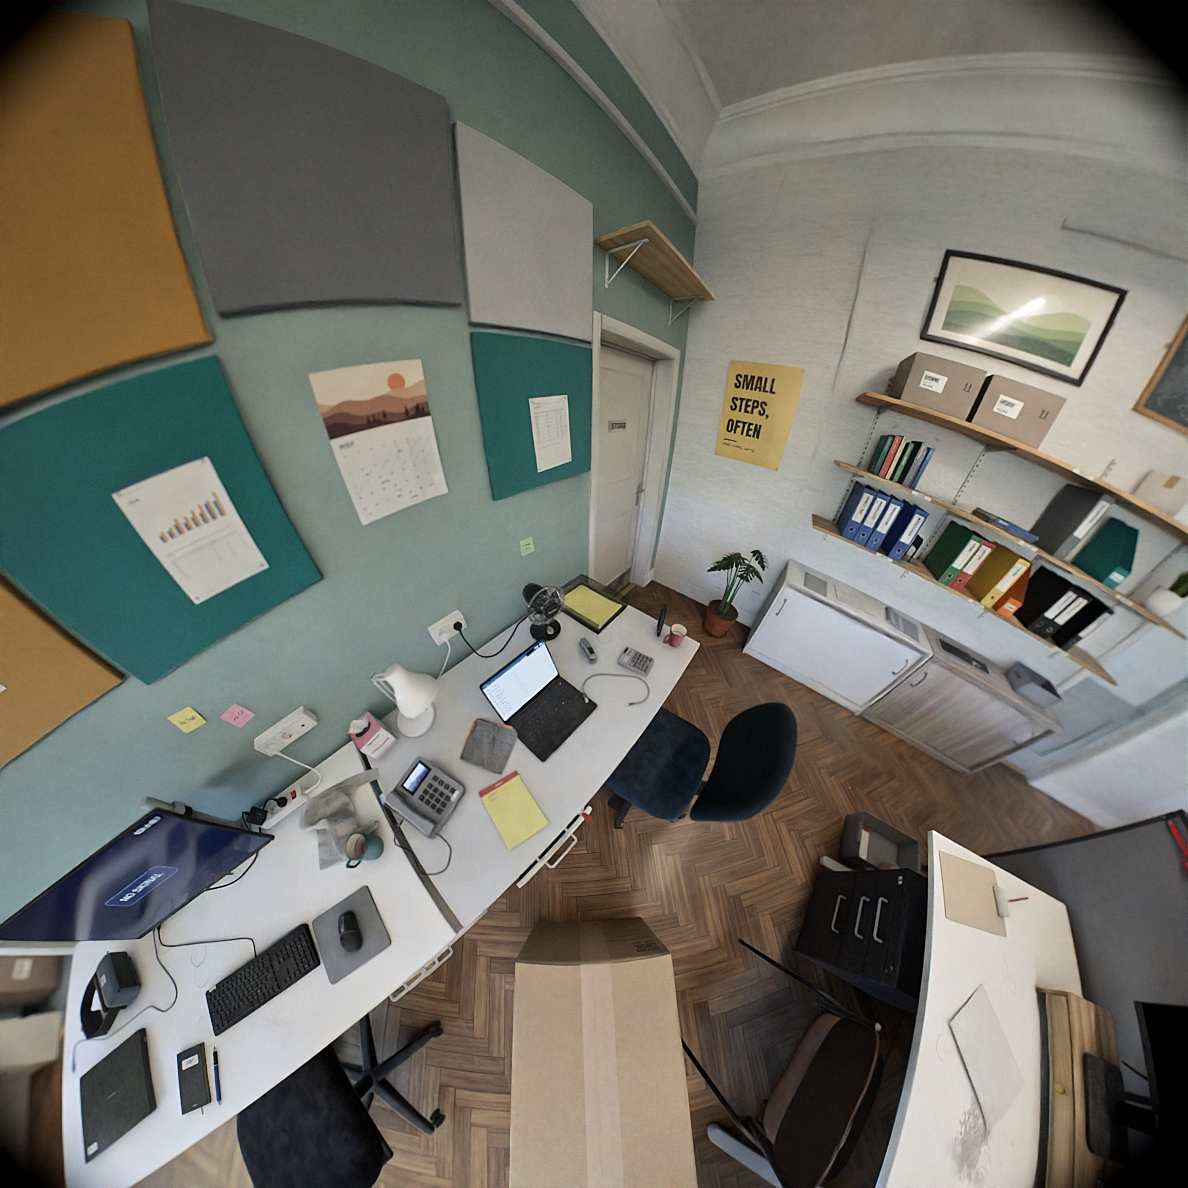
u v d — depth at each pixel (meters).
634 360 1.337
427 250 0.354
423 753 0.804
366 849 0.476
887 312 0.587
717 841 1.023
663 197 0.627
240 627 0.439
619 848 1.050
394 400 0.539
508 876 0.534
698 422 1.686
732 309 1.083
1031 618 0.486
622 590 2.677
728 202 0.670
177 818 0.197
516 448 0.898
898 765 1.075
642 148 0.404
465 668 1.109
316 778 0.661
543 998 0.364
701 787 0.964
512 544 1.143
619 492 1.895
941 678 0.906
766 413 1.329
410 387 0.550
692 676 1.873
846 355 0.838
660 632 1.215
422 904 0.445
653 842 1.061
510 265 0.502
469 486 0.858
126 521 0.176
